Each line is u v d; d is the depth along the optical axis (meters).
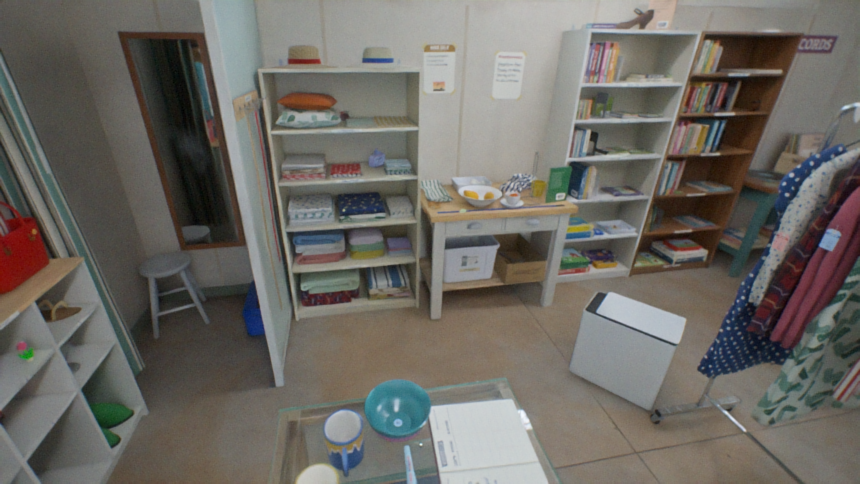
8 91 1.315
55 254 1.562
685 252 3.234
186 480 1.651
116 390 1.849
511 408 0.903
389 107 2.530
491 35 2.461
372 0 2.256
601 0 2.490
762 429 1.903
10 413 1.377
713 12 2.656
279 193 2.242
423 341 2.466
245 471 1.688
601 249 3.345
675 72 2.582
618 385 2.044
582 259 3.082
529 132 2.796
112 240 2.293
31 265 1.412
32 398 1.437
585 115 2.523
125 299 2.381
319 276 2.658
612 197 2.863
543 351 2.387
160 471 1.686
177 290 2.690
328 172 2.431
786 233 1.258
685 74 2.509
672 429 1.892
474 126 2.702
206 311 2.730
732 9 2.675
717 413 1.979
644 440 1.837
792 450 1.798
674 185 2.905
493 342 2.460
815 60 2.970
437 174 2.807
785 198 1.255
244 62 1.801
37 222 1.560
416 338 2.491
